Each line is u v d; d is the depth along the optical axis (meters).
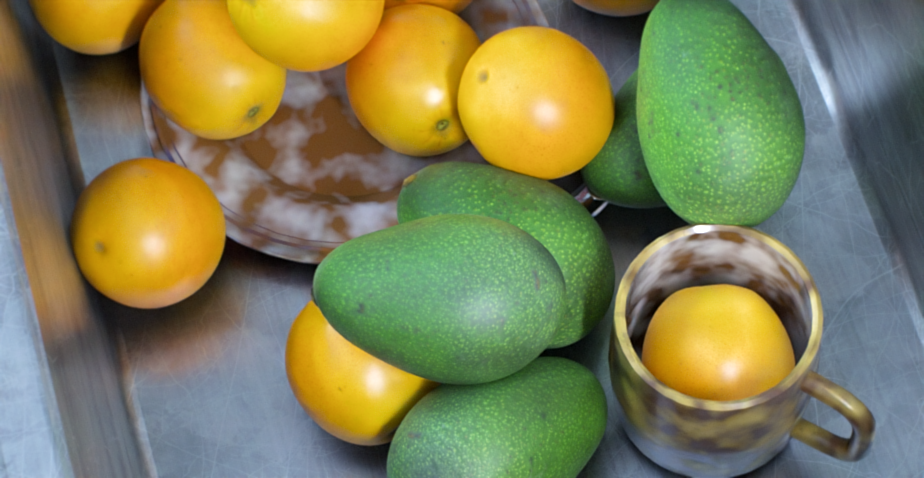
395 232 0.952
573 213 1.008
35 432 0.850
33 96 1.047
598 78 1.015
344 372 0.984
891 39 1.011
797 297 0.992
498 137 1.006
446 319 0.936
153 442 1.035
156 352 1.053
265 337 1.055
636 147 1.029
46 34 1.121
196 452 1.033
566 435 0.978
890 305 1.055
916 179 1.023
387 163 1.084
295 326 1.004
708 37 0.964
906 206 1.043
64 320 0.939
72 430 0.876
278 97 1.064
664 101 0.967
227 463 1.030
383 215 1.062
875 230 1.071
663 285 1.018
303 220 1.061
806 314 0.987
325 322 0.991
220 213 1.037
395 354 0.950
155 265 1.010
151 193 1.010
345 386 0.985
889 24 1.009
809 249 1.067
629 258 1.067
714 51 0.962
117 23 1.072
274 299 1.062
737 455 0.987
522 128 1.001
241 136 1.091
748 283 1.020
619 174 1.035
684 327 0.983
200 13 1.042
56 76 1.111
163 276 1.014
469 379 0.958
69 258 1.007
